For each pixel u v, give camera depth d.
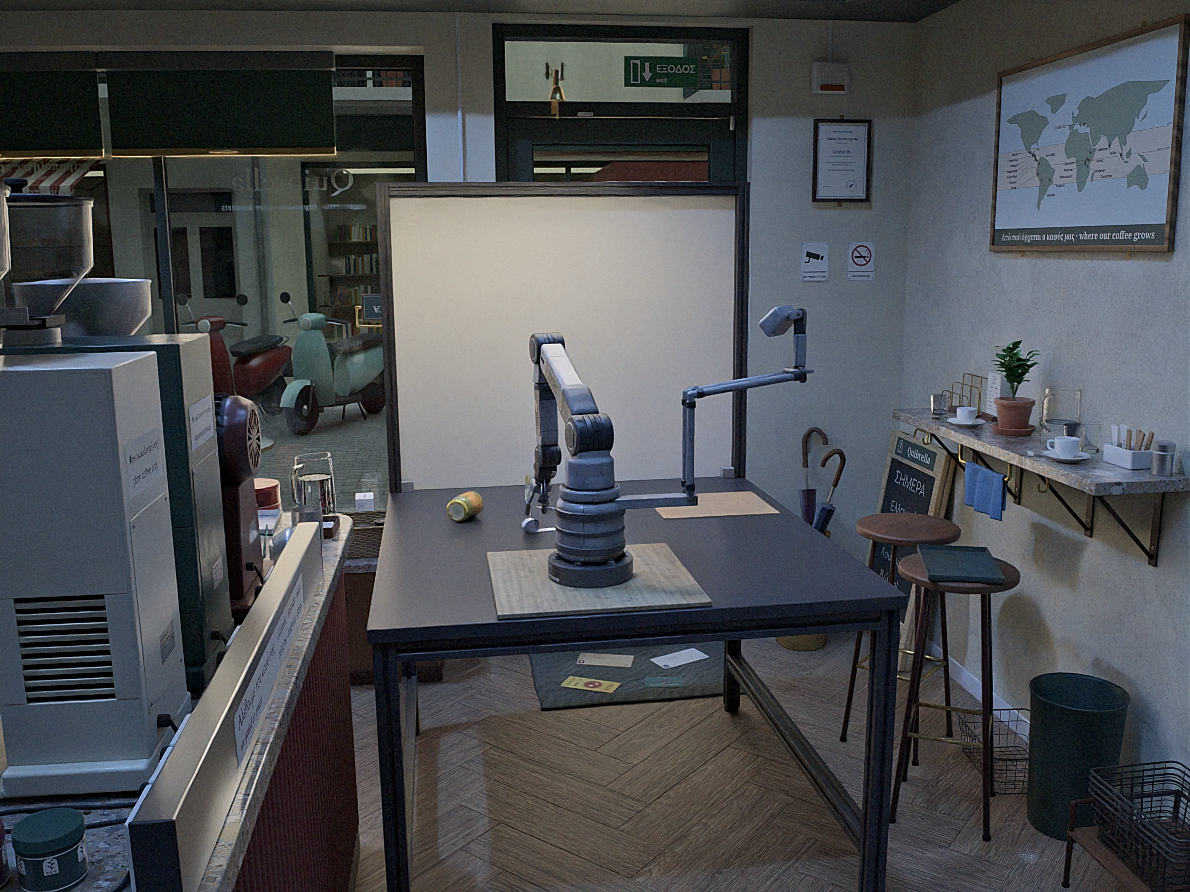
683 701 3.800
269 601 1.705
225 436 1.925
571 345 3.435
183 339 1.617
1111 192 2.891
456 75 3.909
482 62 3.913
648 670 4.072
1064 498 3.201
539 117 4.053
